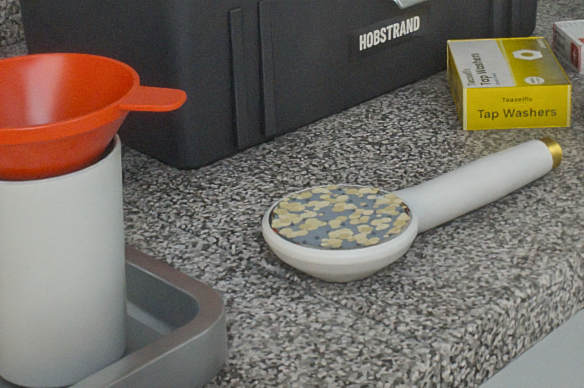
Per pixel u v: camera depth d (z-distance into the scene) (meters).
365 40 0.858
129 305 0.601
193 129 0.760
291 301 0.611
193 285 0.570
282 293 0.619
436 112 0.854
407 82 0.904
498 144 0.795
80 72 0.570
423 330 0.580
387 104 0.873
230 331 0.586
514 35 0.979
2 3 1.035
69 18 0.822
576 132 0.809
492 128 0.820
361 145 0.802
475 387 0.591
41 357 0.529
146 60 0.762
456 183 0.684
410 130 0.824
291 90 0.815
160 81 0.757
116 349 0.550
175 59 0.743
